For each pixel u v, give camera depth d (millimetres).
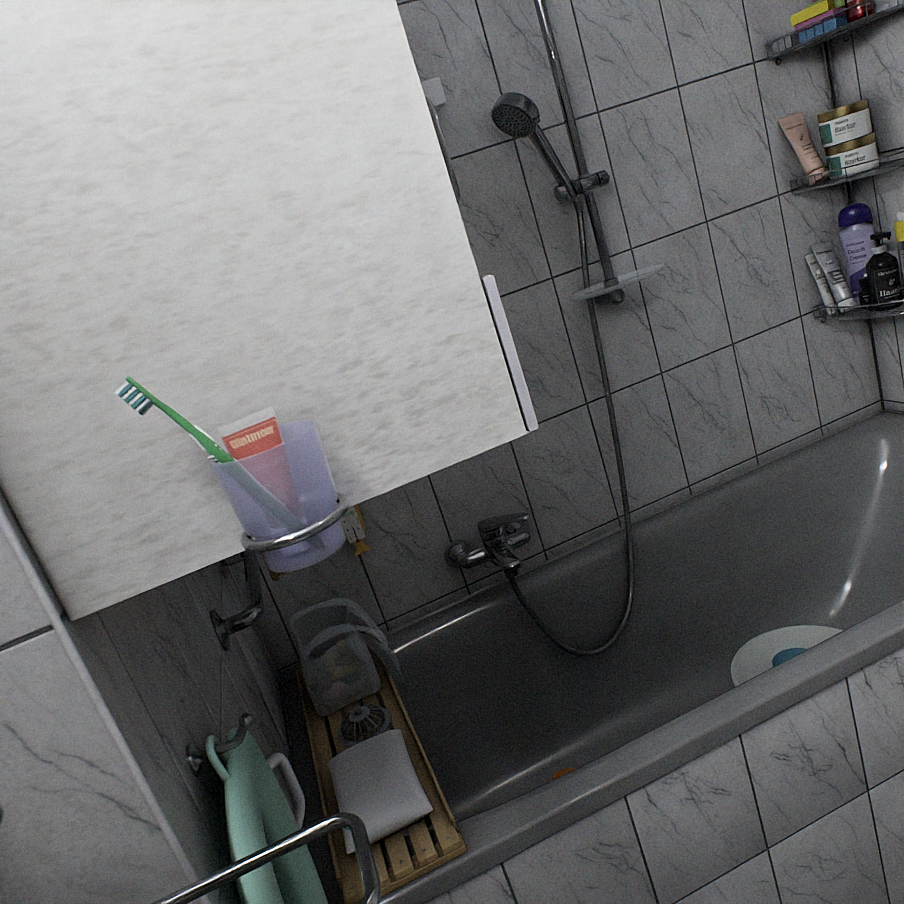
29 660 543
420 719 1655
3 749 550
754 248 1784
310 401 585
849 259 1809
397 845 1065
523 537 1669
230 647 1207
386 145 565
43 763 560
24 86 493
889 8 1497
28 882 573
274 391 576
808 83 1742
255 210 548
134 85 511
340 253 571
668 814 1133
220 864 701
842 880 1271
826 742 1199
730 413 1853
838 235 1845
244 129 535
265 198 548
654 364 1766
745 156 1731
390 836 1085
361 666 1502
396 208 576
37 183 505
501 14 1513
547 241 1633
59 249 516
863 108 1636
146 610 793
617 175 1650
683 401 1807
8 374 522
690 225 1724
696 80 1663
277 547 501
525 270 1631
